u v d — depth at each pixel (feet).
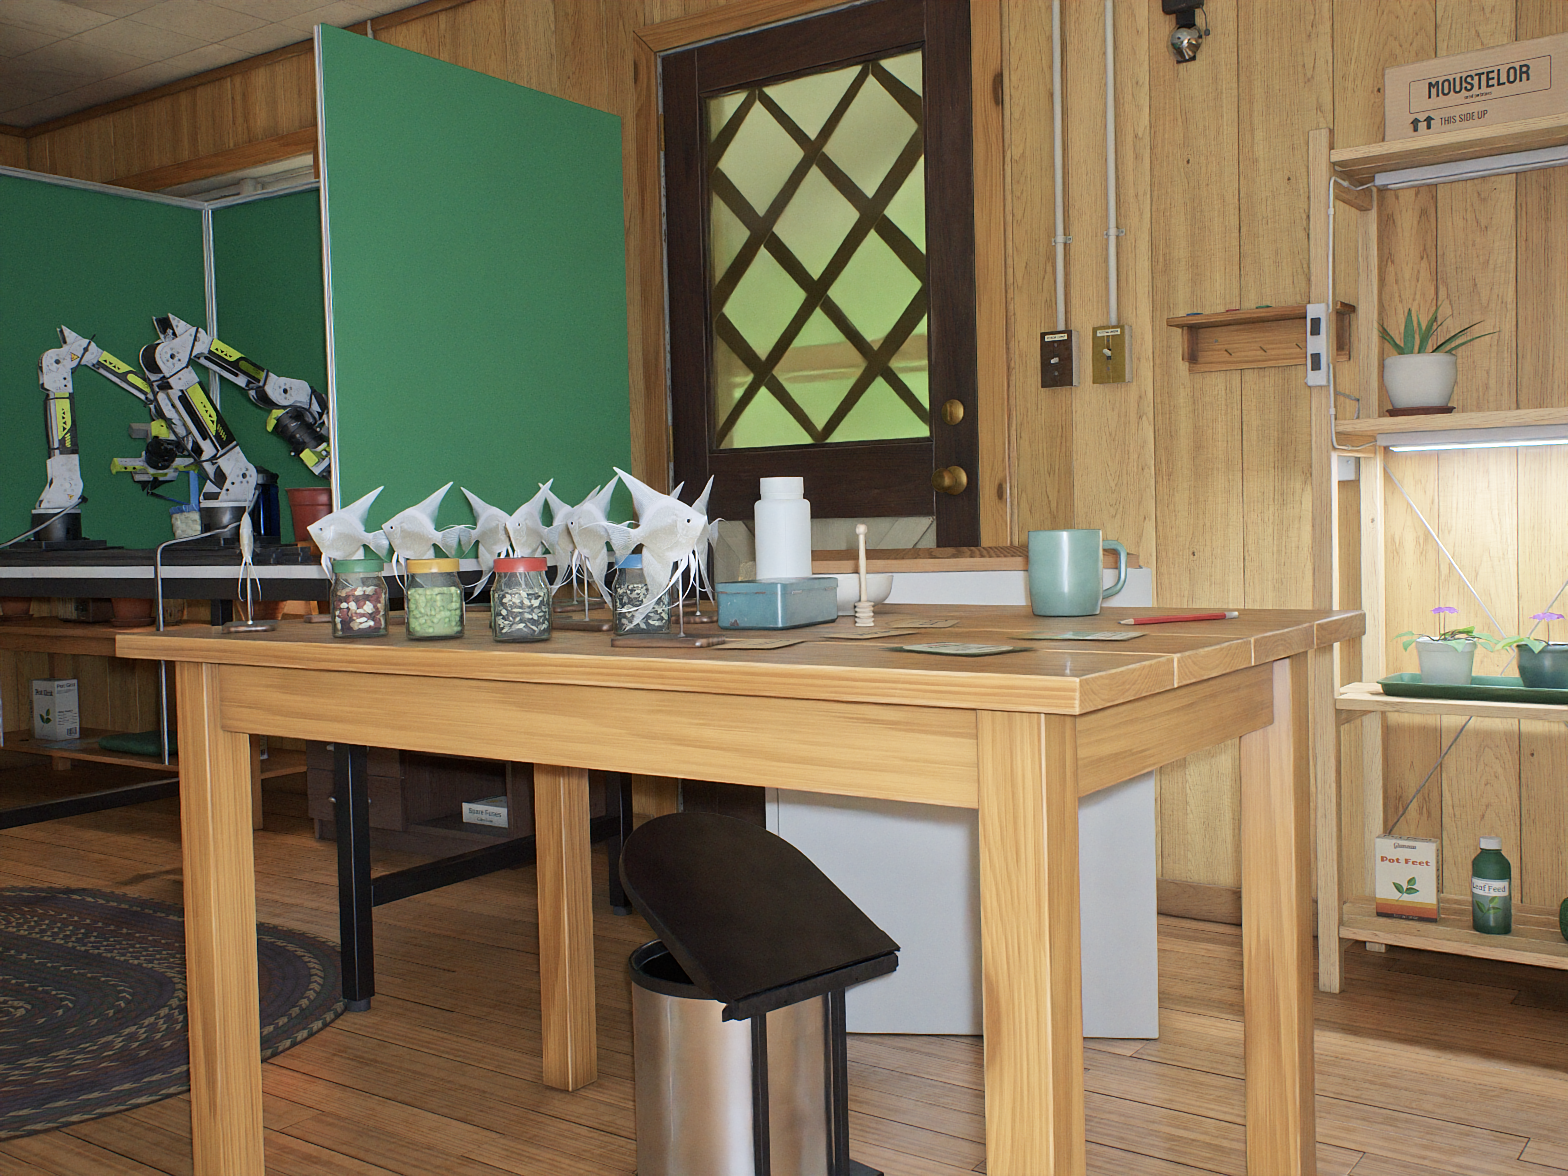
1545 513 9.128
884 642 4.727
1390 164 8.746
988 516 11.246
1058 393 10.929
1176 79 10.321
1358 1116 7.083
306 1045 8.409
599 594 13.624
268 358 13.062
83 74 16.605
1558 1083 7.428
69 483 10.837
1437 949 8.496
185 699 6.026
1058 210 10.787
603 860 12.733
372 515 8.943
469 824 13.088
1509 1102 7.210
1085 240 10.755
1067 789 3.952
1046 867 3.860
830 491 12.126
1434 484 9.481
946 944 8.255
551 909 7.620
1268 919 5.497
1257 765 5.494
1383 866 8.963
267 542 9.799
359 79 8.870
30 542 10.639
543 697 4.958
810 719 4.339
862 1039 8.256
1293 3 9.851
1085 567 5.607
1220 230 10.191
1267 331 9.991
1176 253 10.374
